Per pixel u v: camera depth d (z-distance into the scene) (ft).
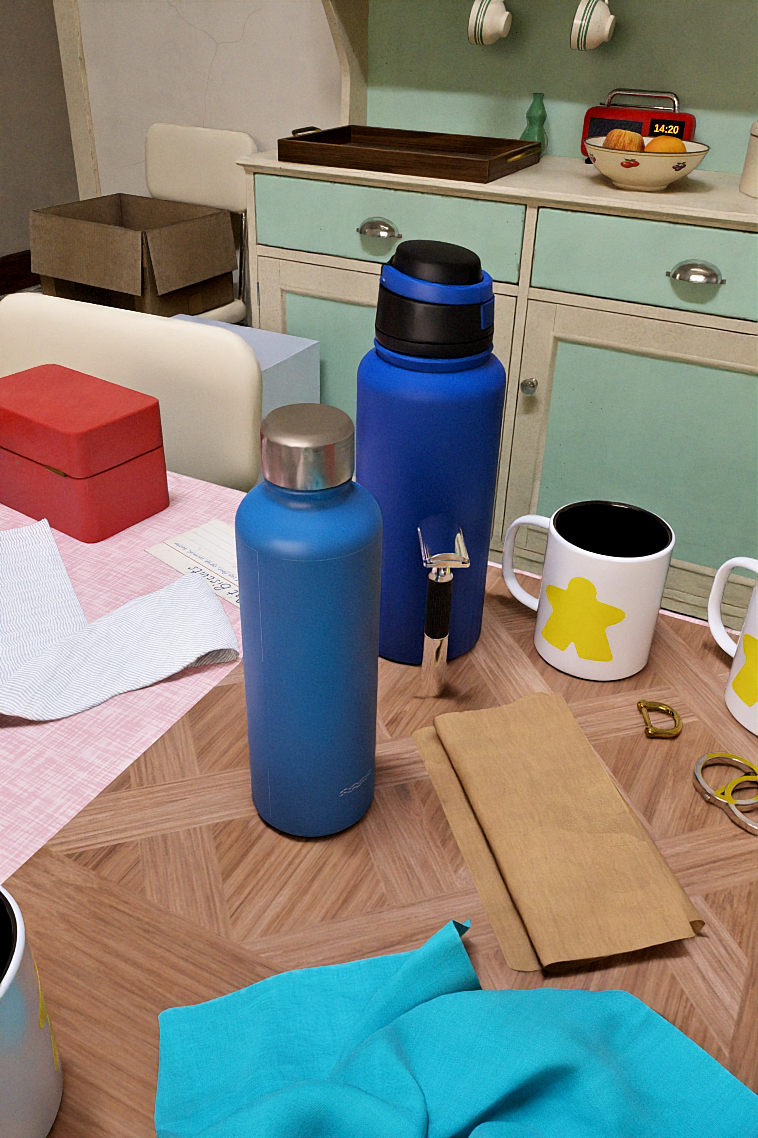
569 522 2.109
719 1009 1.398
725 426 5.470
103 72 8.034
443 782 1.778
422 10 6.458
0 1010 1.052
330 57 7.045
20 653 2.089
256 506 1.384
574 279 5.465
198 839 1.653
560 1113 1.245
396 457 1.841
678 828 1.703
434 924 1.514
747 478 5.551
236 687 2.015
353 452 1.364
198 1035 1.333
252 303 6.625
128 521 2.594
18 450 2.524
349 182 5.847
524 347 5.812
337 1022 1.359
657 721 1.954
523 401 5.984
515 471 6.246
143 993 1.397
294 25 7.062
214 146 7.543
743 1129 1.234
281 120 7.465
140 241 6.690
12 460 2.564
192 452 3.262
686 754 1.871
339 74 7.072
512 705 1.899
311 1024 1.348
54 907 1.523
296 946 1.472
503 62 6.366
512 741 1.817
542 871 1.541
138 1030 1.347
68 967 1.431
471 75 6.503
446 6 6.373
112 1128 1.231
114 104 8.129
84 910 1.520
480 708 1.976
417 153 5.549
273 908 1.532
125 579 2.379
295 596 1.377
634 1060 1.313
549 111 6.372
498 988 1.419
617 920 1.478
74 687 1.975
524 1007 1.314
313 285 6.320
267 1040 1.303
